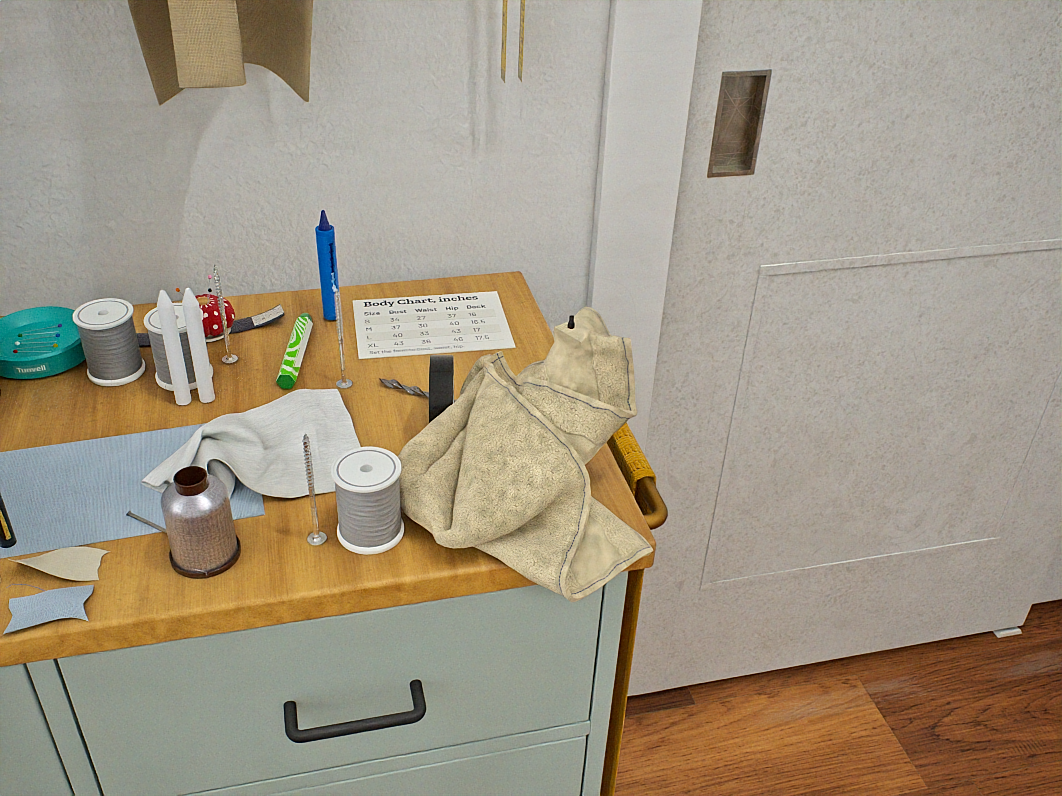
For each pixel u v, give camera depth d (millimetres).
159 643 743
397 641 800
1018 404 1509
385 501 734
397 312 1037
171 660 754
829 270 1284
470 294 1071
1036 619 1879
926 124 1195
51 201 985
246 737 823
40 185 974
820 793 1571
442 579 744
